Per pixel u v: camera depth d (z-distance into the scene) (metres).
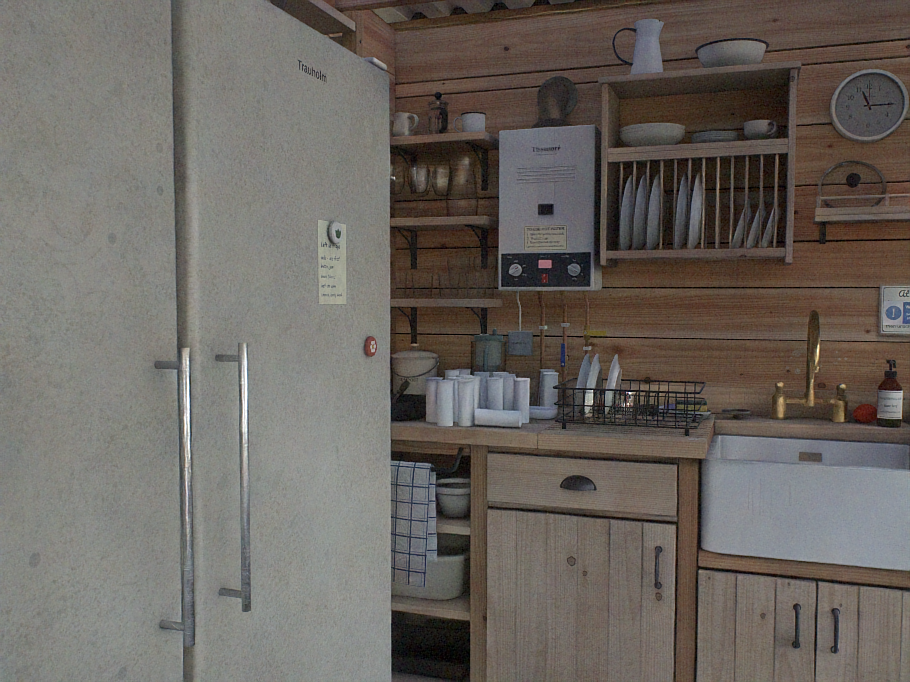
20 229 0.790
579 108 2.977
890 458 2.532
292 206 1.248
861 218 2.605
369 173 1.490
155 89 0.961
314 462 1.326
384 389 1.570
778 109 2.764
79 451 0.865
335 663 1.408
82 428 0.868
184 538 0.966
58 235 0.833
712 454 2.365
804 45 2.729
